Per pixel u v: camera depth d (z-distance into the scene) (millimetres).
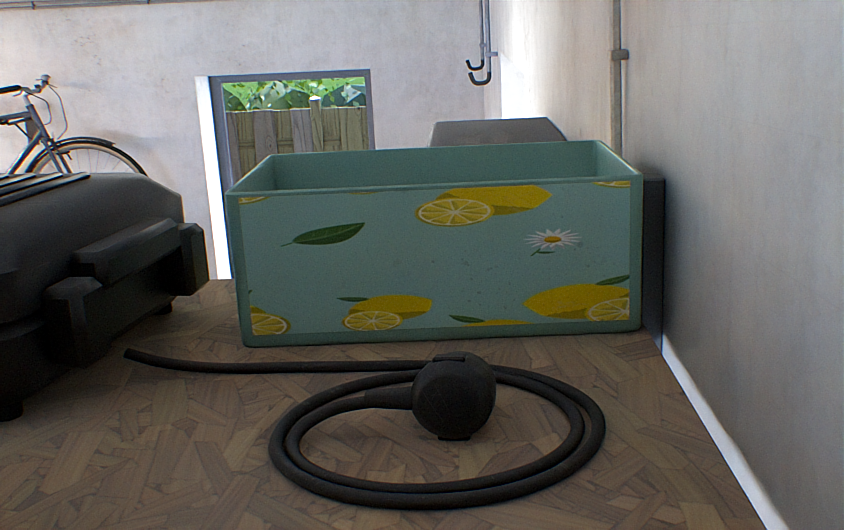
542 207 597
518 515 406
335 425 503
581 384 542
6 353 504
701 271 550
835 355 354
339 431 495
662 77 634
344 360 596
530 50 1763
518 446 469
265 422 510
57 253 538
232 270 5836
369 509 416
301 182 761
